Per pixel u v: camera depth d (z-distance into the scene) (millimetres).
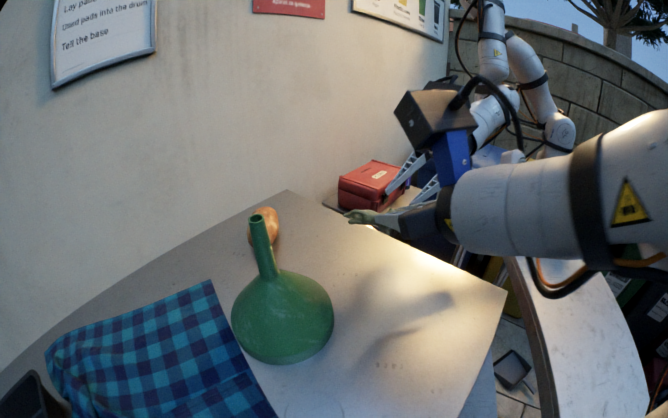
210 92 462
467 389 260
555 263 481
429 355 311
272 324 288
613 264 73
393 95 1054
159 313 334
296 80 634
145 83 335
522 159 201
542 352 317
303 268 456
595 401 185
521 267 479
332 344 330
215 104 485
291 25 532
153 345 282
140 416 180
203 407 223
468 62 1312
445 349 317
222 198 600
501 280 1064
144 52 294
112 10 189
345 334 344
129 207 400
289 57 580
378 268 460
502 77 427
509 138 1374
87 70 213
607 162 75
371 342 333
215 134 517
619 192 66
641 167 52
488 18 384
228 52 447
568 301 381
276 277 297
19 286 161
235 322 311
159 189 450
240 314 307
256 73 530
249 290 308
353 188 801
